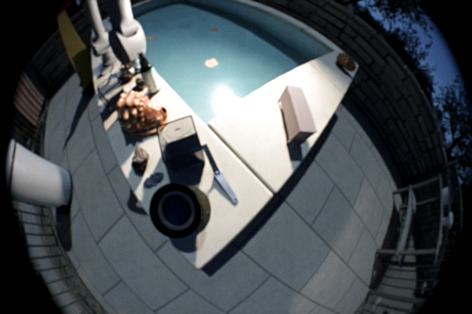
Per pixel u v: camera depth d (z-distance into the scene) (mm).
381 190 1051
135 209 663
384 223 925
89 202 577
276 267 690
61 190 424
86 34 685
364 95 1276
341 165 1023
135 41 223
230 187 297
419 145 823
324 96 480
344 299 604
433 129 531
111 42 184
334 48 805
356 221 877
